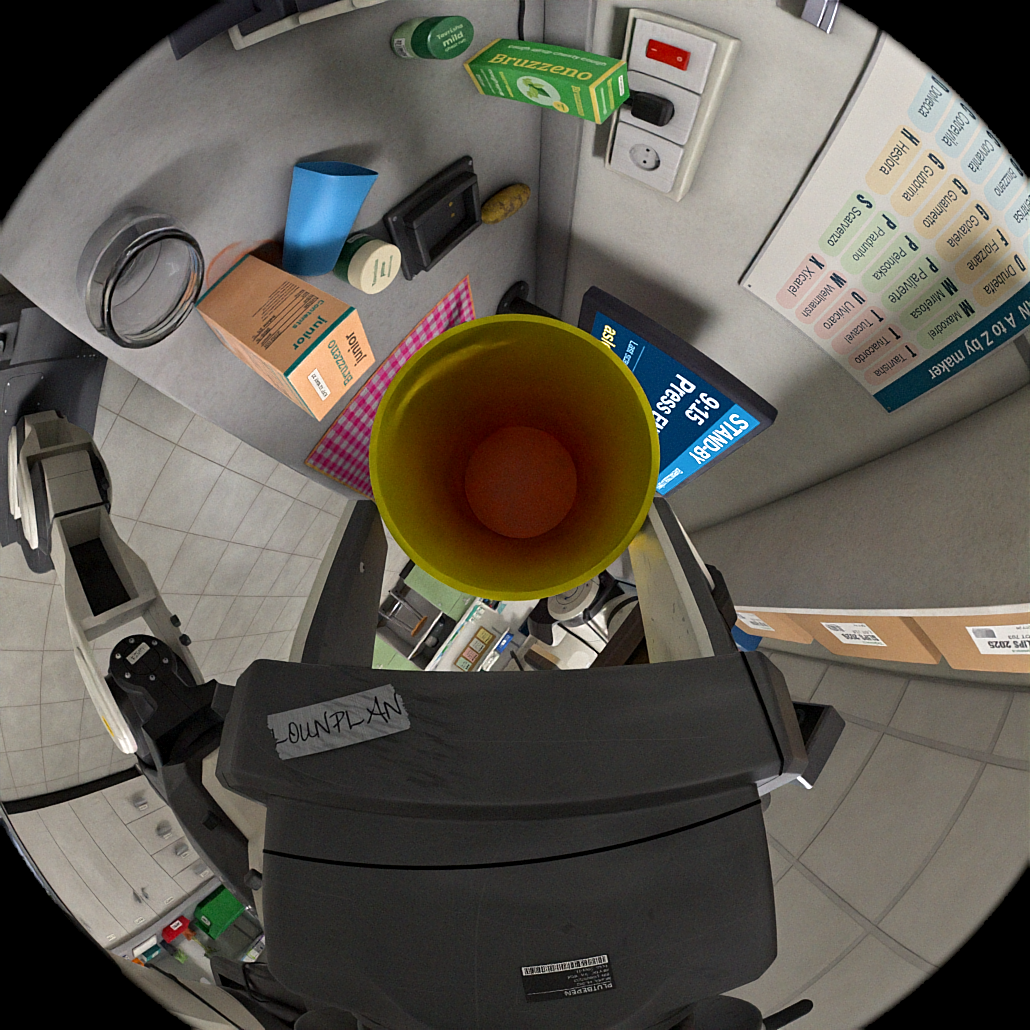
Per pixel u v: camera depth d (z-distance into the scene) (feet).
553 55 0.737
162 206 0.484
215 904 3.617
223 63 0.244
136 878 2.449
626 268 2.144
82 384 1.836
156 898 2.443
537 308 2.535
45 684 2.397
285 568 8.045
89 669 0.904
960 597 0.910
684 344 1.693
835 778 3.876
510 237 2.011
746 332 1.989
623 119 1.087
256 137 0.557
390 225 1.224
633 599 1.652
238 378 1.139
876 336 1.338
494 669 17.335
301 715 0.194
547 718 0.205
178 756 0.940
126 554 1.293
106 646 3.732
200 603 5.780
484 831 0.169
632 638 0.808
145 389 2.986
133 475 3.369
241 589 6.843
